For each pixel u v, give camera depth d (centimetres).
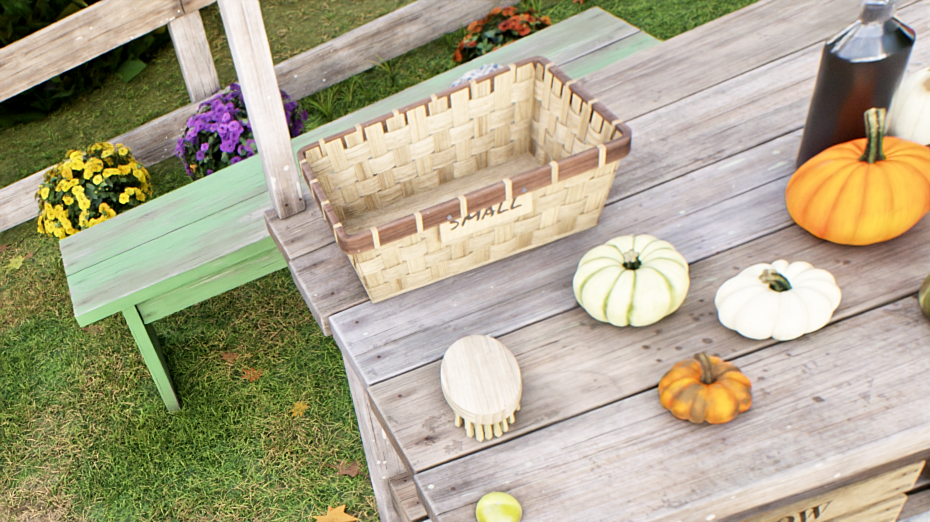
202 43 273.9
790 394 75.1
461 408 82.8
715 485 72.4
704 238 90.1
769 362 77.9
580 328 88.5
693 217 92.5
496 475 81.0
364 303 103.2
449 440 85.6
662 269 81.4
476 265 99.6
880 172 77.2
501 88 104.2
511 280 96.6
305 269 111.6
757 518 110.5
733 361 79.4
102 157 251.8
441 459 84.5
